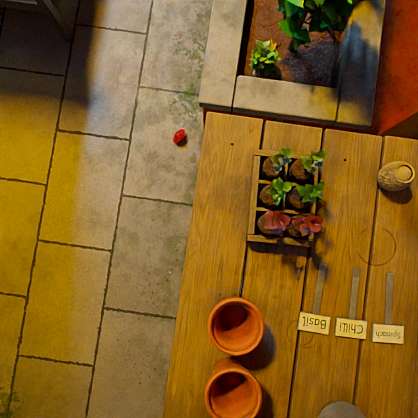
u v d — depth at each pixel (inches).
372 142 22.90
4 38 55.82
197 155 54.72
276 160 18.85
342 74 35.64
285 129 22.93
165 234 53.92
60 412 52.16
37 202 54.16
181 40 55.90
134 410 52.22
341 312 22.19
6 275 53.42
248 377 18.50
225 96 35.15
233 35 35.56
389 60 55.82
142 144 54.80
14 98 55.20
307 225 17.73
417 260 22.42
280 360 21.98
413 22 56.23
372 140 22.91
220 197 22.61
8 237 53.80
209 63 35.36
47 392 52.34
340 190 22.69
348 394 21.87
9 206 54.10
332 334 22.11
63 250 53.70
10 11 56.11
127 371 52.58
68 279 53.42
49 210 54.08
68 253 53.67
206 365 21.93
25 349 52.73
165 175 54.50
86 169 54.52
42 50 55.71
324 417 20.96
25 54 55.66
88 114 55.08
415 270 22.38
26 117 55.01
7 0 47.15
